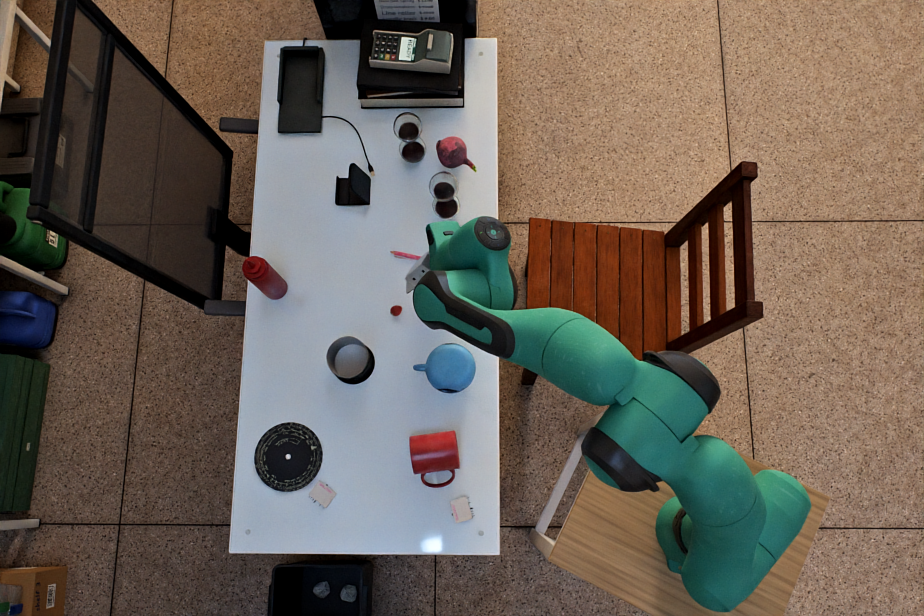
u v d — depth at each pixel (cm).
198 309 247.7
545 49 265.7
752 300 151.9
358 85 171.1
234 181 257.5
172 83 266.4
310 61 180.5
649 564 151.3
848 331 240.6
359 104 179.6
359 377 160.8
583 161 255.9
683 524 138.2
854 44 263.0
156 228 166.8
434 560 228.2
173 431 238.9
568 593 225.1
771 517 115.6
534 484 232.4
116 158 151.8
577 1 269.6
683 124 258.0
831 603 222.6
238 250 208.1
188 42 269.9
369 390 164.2
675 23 266.6
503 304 127.2
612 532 152.9
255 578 228.3
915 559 224.7
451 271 125.9
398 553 156.5
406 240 171.7
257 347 167.0
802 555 151.0
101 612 227.2
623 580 150.8
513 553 228.0
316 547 157.1
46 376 242.4
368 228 172.6
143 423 239.7
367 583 214.7
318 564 201.9
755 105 258.8
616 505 154.1
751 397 236.7
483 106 178.7
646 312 197.7
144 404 241.1
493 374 164.3
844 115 257.2
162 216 169.6
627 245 201.9
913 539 226.0
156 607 227.2
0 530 233.4
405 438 161.7
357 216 173.3
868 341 239.7
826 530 227.2
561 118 259.6
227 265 250.8
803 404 235.8
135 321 247.3
